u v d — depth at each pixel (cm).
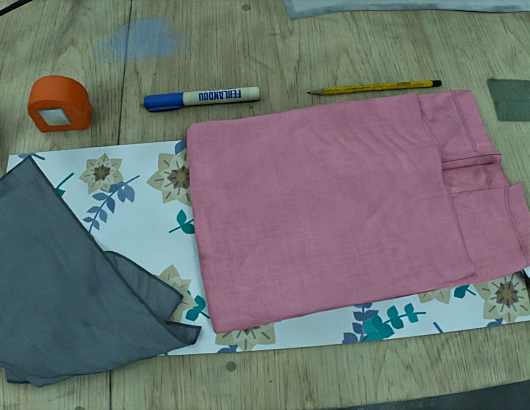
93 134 55.0
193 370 45.1
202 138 51.6
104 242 49.7
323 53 59.3
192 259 49.0
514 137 54.8
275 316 45.5
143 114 56.0
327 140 52.9
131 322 45.1
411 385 44.4
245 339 45.9
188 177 52.5
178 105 55.3
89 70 58.6
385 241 48.8
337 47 59.7
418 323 46.4
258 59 58.9
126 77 58.1
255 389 44.4
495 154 51.7
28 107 50.1
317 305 45.3
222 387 44.5
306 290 46.1
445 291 47.6
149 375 44.8
